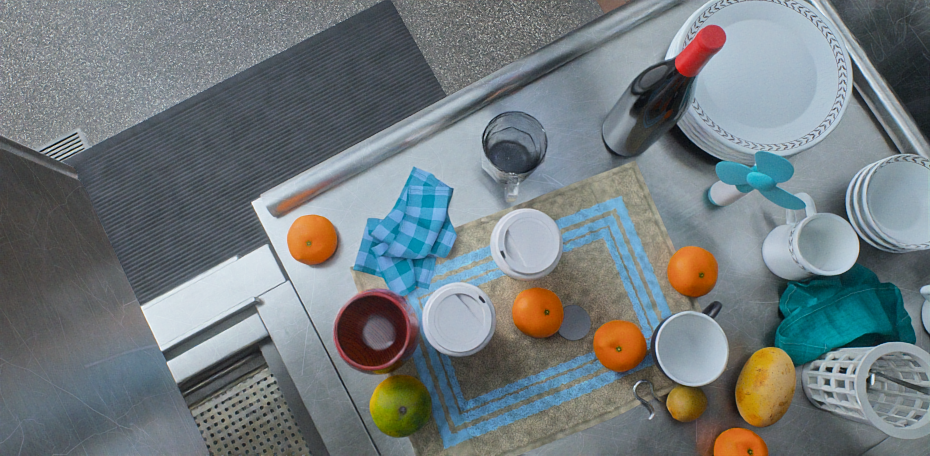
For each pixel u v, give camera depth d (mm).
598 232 878
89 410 308
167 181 1756
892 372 856
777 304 869
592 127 909
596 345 819
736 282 873
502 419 830
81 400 306
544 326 807
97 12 1844
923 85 930
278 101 1802
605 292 863
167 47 1829
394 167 893
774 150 840
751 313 866
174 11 1849
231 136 1780
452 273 864
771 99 864
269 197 851
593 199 886
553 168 897
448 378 838
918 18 885
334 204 881
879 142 913
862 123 918
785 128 856
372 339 834
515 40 1854
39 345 297
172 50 1828
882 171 838
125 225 1731
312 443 853
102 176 1753
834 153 909
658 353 783
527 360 844
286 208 862
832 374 781
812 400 840
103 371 338
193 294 856
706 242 882
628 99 774
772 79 870
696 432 837
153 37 1833
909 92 958
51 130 1778
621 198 887
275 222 875
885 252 885
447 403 833
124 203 1742
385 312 839
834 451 836
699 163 903
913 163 832
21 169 367
